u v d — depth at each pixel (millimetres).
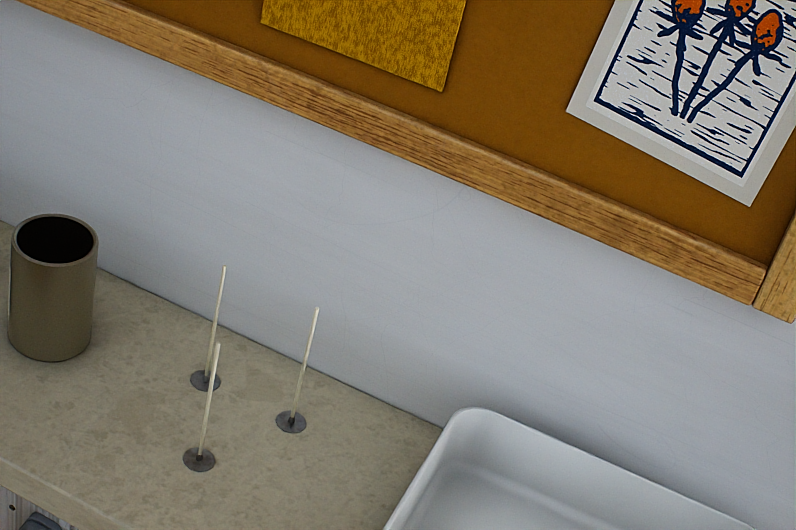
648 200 635
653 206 636
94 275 731
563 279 692
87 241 738
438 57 639
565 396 730
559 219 654
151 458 700
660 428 715
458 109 653
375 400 782
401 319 750
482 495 731
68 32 745
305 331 785
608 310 691
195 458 707
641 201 637
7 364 733
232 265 782
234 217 763
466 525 709
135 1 699
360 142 701
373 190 713
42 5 719
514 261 699
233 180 749
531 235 687
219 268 788
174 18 695
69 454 688
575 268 686
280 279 772
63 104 774
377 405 779
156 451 705
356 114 672
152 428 719
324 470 724
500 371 740
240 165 742
